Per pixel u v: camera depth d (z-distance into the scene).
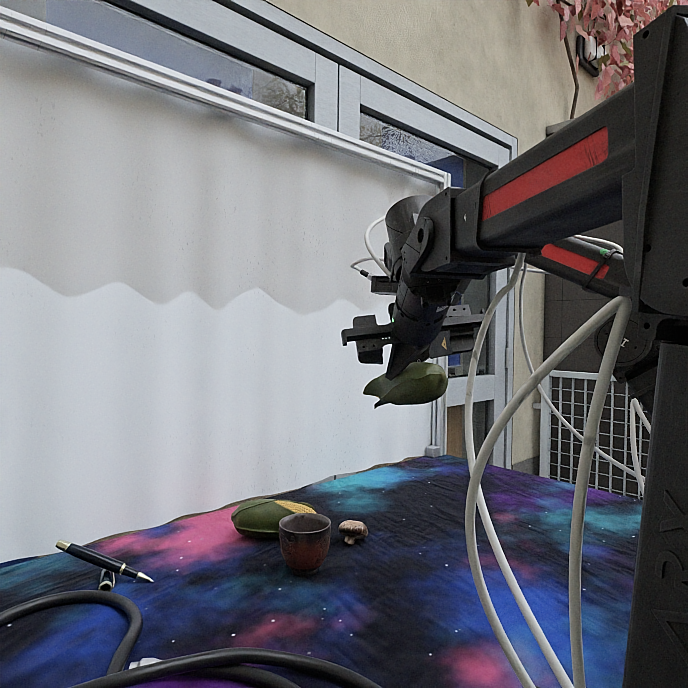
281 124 0.975
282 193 1.037
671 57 0.185
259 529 0.793
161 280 0.861
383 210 1.249
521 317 0.677
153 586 0.660
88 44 0.738
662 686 0.207
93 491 0.797
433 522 0.889
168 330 0.872
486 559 0.747
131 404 0.838
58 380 0.756
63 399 0.760
